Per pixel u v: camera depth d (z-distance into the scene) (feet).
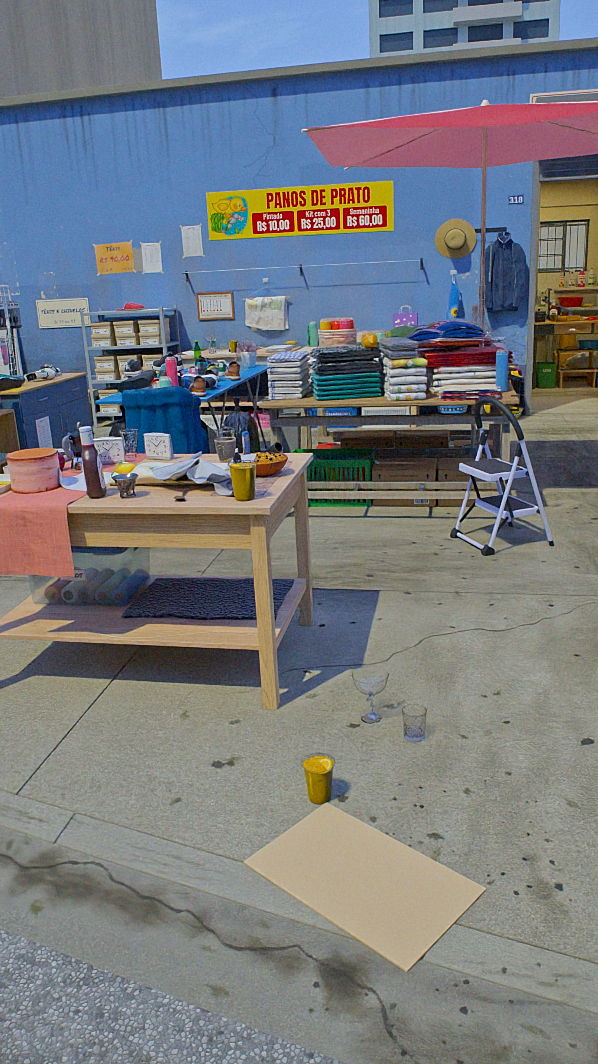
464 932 5.823
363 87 24.433
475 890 6.190
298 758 8.082
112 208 27.037
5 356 22.489
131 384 16.836
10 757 8.333
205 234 26.735
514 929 5.824
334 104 24.739
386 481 16.329
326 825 7.029
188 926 6.009
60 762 8.205
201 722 8.837
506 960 5.560
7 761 8.263
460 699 9.041
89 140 26.466
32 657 10.611
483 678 9.481
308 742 8.354
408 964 5.547
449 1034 5.030
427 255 25.634
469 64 23.695
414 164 17.652
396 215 25.428
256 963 5.647
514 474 13.366
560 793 7.324
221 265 26.960
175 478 8.931
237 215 26.337
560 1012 5.136
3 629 9.754
